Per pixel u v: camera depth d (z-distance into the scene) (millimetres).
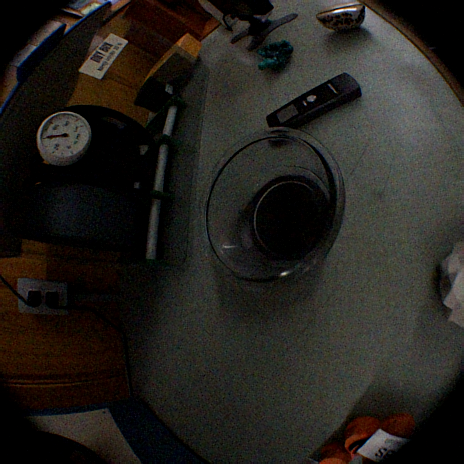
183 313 221
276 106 169
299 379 114
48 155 100
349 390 86
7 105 63
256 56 204
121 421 195
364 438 52
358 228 109
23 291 215
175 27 374
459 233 58
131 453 130
